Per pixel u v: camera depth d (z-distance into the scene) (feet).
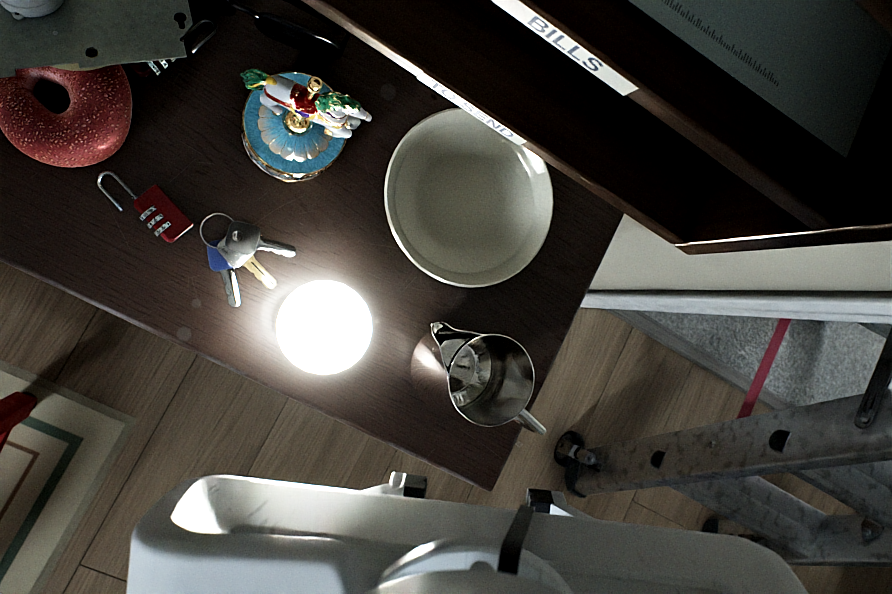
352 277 1.794
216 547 0.573
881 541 4.083
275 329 1.733
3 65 1.382
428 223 1.841
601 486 4.462
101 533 3.978
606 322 5.024
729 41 0.857
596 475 4.556
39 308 3.871
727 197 1.175
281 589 0.567
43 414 3.866
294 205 1.746
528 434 4.832
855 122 0.921
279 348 1.736
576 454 4.610
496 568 0.587
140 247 1.633
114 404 3.995
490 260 1.868
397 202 1.776
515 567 0.575
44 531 3.871
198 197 1.673
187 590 0.570
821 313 2.650
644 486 4.203
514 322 1.940
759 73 0.872
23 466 3.836
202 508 0.693
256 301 1.718
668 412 5.199
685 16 0.836
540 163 1.857
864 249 2.100
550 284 1.975
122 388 4.008
